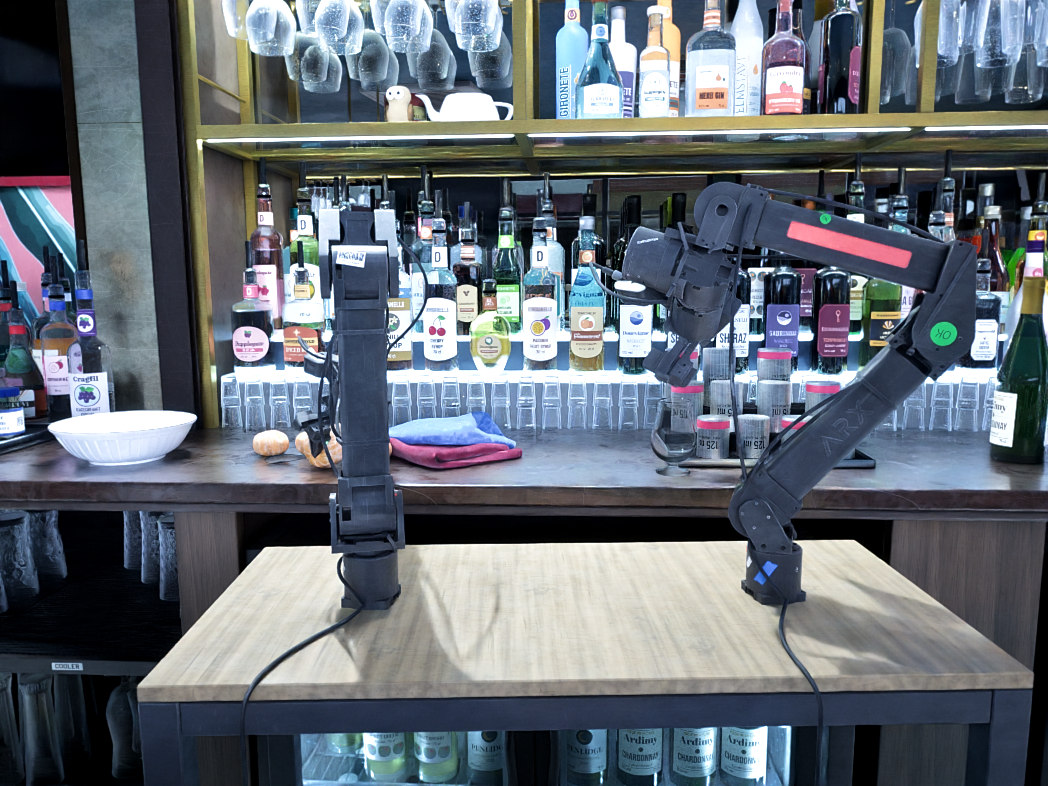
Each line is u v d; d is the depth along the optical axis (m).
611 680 0.744
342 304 0.883
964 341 0.804
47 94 1.829
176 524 1.277
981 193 1.802
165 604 1.573
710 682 0.746
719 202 0.866
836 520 1.467
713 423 1.323
